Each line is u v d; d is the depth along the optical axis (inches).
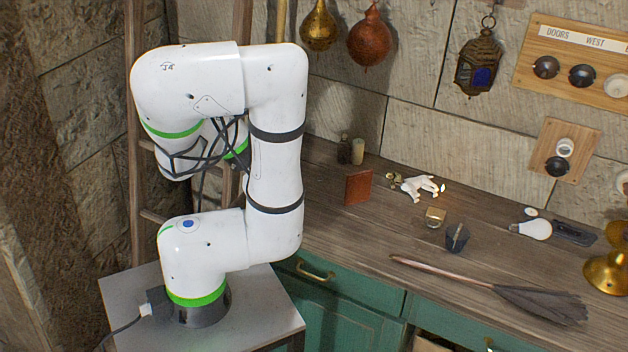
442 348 63.69
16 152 58.97
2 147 57.20
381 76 63.09
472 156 62.98
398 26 58.64
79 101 65.00
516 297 50.07
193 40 74.39
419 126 64.24
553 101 55.15
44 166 63.06
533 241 58.23
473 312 50.86
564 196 60.34
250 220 44.36
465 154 63.27
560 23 50.60
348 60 64.08
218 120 50.98
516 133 59.33
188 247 43.18
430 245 57.29
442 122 62.48
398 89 62.99
